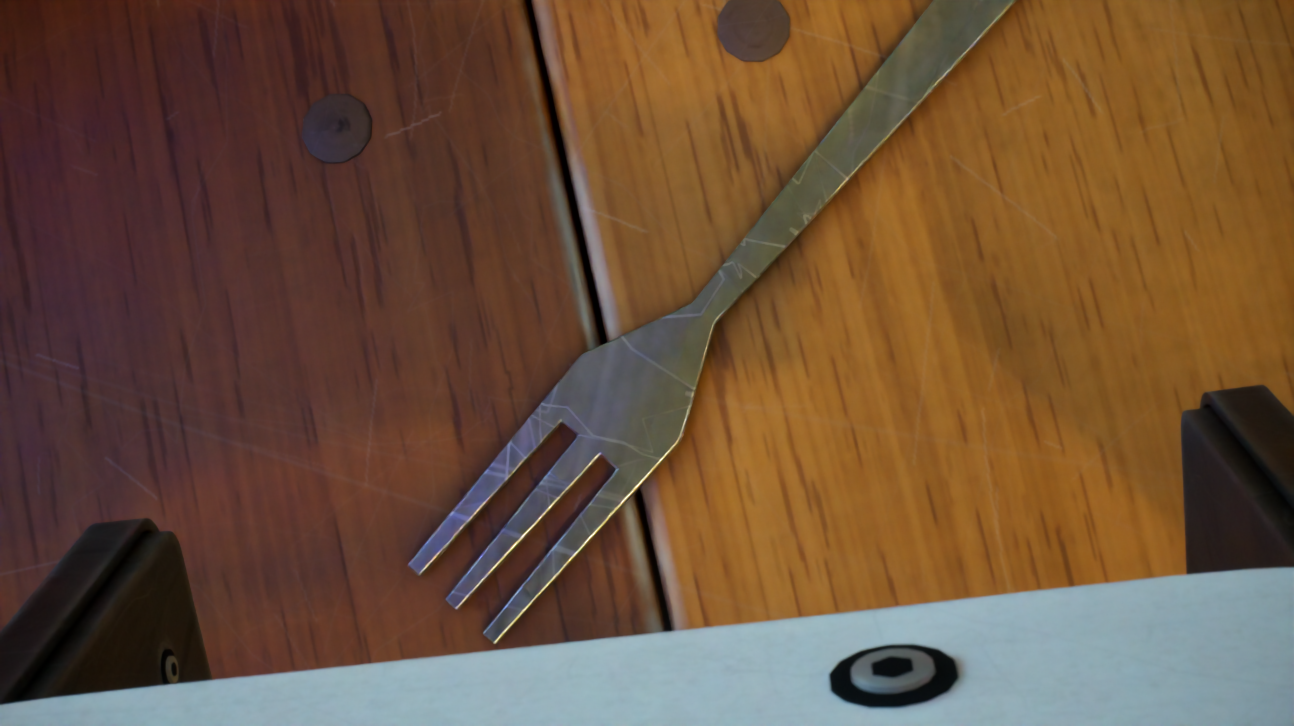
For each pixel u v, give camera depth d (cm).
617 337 26.0
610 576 25.5
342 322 26.3
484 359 26.1
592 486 25.7
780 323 25.8
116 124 27.1
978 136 26.0
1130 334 25.4
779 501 25.5
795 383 25.7
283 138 26.8
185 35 27.2
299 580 25.8
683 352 25.7
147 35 27.2
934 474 25.4
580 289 26.2
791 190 25.9
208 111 27.0
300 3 27.1
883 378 25.6
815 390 25.7
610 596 25.4
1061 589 8.9
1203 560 14.7
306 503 26.0
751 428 25.7
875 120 26.0
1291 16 25.9
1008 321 25.6
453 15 26.9
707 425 25.7
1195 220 25.6
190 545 26.0
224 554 26.0
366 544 25.8
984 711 7.8
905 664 8.2
